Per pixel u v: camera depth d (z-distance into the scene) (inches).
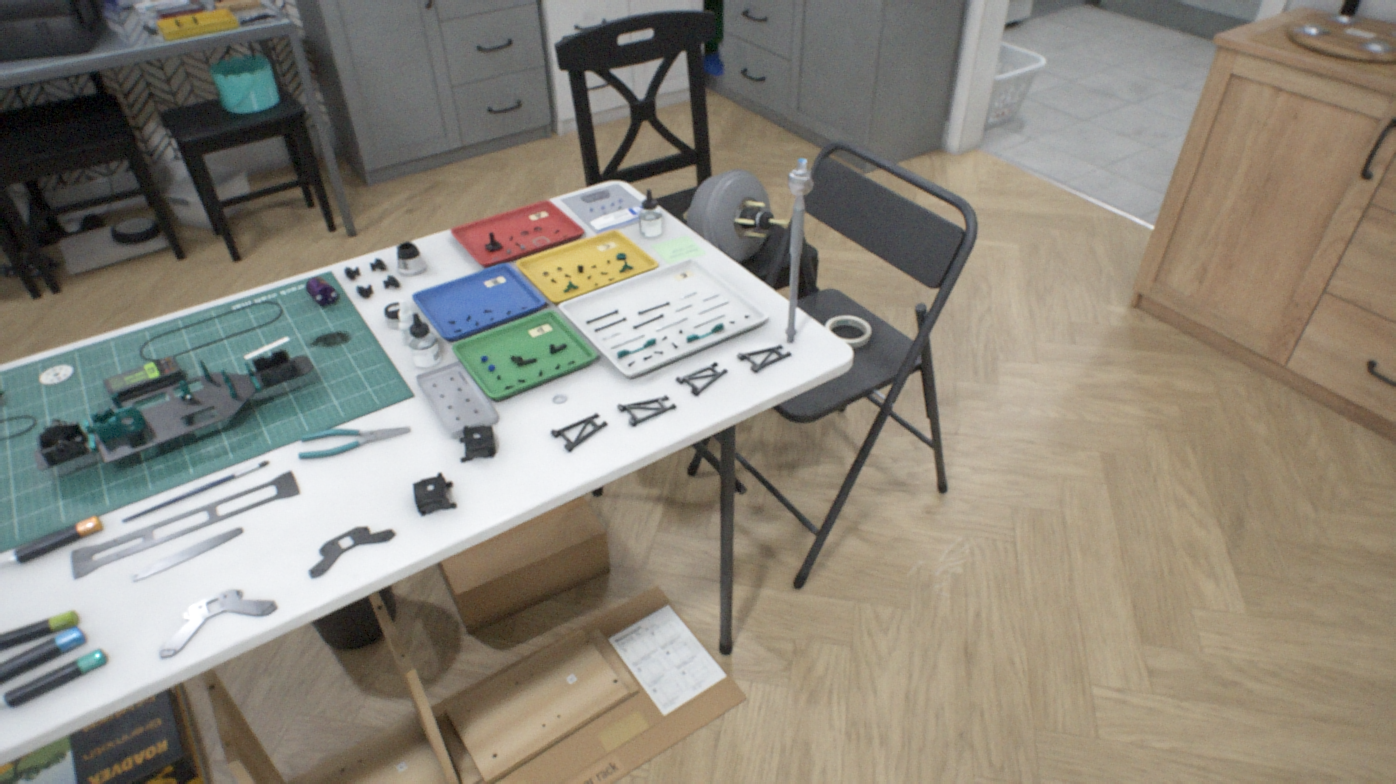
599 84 147.42
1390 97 77.12
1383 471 85.48
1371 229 82.08
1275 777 62.45
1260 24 88.98
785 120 148.92
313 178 119.42
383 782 62.34
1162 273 101.79
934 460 80.37
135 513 43.95
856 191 70.01
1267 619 72.64
